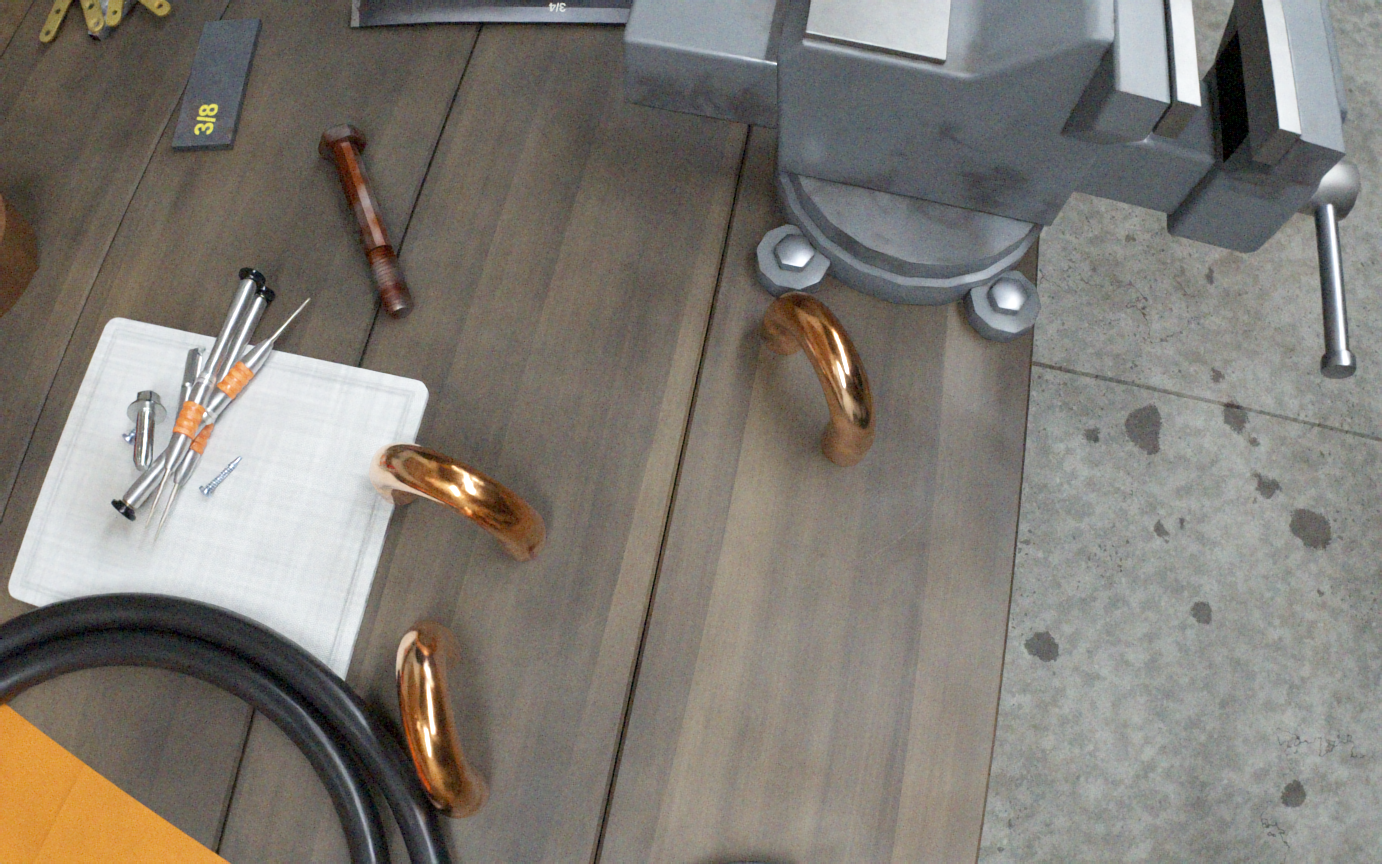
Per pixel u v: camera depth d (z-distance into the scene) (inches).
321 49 23.46
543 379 20.51
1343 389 60.42
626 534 19.41
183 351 20.41
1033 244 21.88
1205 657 54.25
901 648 18.73
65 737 17.67
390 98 22.94
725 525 19.51
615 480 19.79
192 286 21.13
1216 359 60.94
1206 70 69.39
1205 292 62.63
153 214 21.77
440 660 16.64
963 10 17.23
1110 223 64.26
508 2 23.38
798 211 21.02
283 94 22.97
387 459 17.65
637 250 21.59
